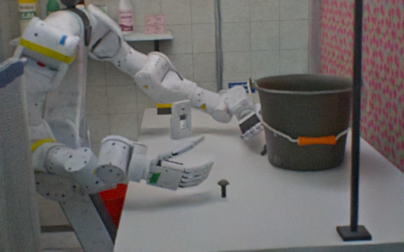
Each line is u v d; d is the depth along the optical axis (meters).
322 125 1.684
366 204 1.474
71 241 2.195
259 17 3.145
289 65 3.207
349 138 2.065
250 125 2.000
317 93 1.627
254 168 1.781
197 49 3.165
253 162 1.838
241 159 1.873
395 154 1.747
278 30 3.164
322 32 2.556
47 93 1.700
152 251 1.261
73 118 1.859
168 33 2.984
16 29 3.097
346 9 2.182
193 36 3.149
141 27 3.126
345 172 1.716
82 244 1.977
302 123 1.683
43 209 3.312
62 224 3.336
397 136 1.724
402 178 1.649
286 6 3.139
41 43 1.619
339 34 2.290
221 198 1.549
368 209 1.443
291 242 1.280
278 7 3.138
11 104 1.118
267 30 3.161
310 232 1.326
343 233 1.286
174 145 2.057
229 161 1.857
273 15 3.146
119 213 3.058
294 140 1.686
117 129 3.236
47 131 1.738
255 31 3.159
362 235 1.273
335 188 1.591
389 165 1.763
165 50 3.158
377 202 1.484
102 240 1.977
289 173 1.724
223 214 1.444
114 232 2.032
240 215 1.434
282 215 1.425
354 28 1.201
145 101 3.211
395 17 1.699
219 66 3.148
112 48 2.111
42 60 1.646
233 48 3.173
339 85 1.861
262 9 3.137
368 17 1.937
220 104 2.156
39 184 1.872
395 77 1.720
